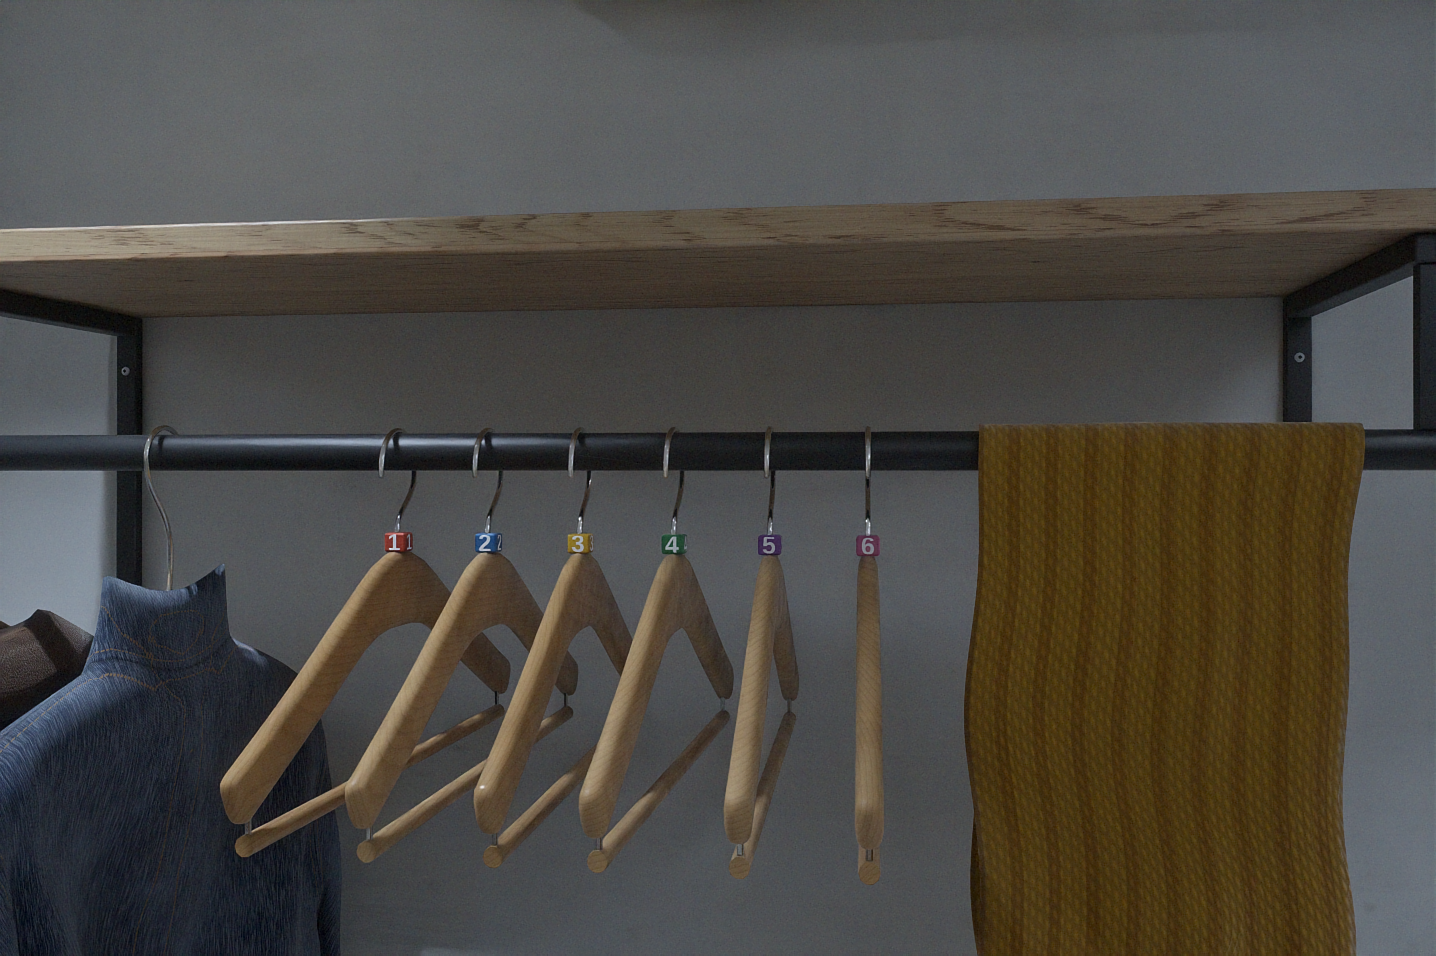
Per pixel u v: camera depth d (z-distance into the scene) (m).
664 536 0.878
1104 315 1.126
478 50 1.206
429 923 1.210
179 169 1.248
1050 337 1.132
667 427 1.180
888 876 1.150
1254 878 0.814
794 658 1.023
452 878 1.207
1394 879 1.091
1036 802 0.830
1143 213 0.822
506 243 0.880
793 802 1.162
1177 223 0.819
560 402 1.194
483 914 1.202
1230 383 1.111
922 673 1.147
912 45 1.150
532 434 0.893
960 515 1.142
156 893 0.923
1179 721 0.817
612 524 1.187
